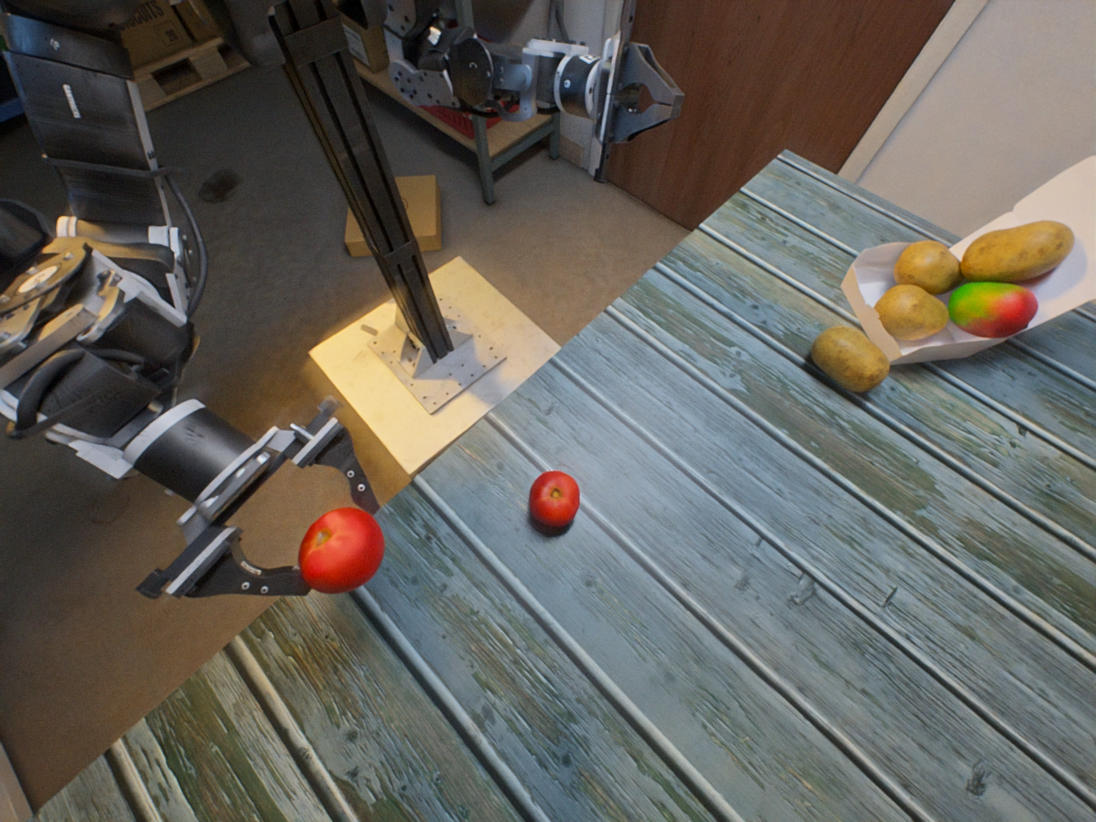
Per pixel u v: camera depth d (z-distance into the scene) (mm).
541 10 1607
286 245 1754
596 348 628
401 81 611
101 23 322
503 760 423
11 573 1221
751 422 580
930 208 1202
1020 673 461
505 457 555
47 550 1247
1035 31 895
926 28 992
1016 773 425
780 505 533
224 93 2175
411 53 579
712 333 641
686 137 1547
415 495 533
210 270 1693
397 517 521
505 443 563
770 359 623
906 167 1178
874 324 623
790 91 1244
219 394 1464
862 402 595
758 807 411
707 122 1461
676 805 411
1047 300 552
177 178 1910
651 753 427
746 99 1335
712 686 451
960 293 584
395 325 1009
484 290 1069
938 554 511
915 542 516
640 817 407
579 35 1569
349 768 420
